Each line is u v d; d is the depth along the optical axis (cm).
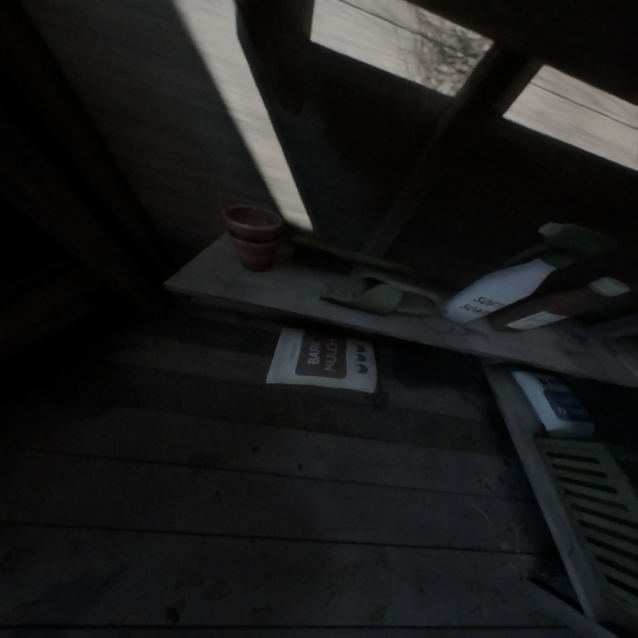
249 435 58.6
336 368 69.4
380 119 28.5
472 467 67.7
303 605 41.6
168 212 47.2
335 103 27.6
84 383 57.3
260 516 48.5
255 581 42.1
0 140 27.6
